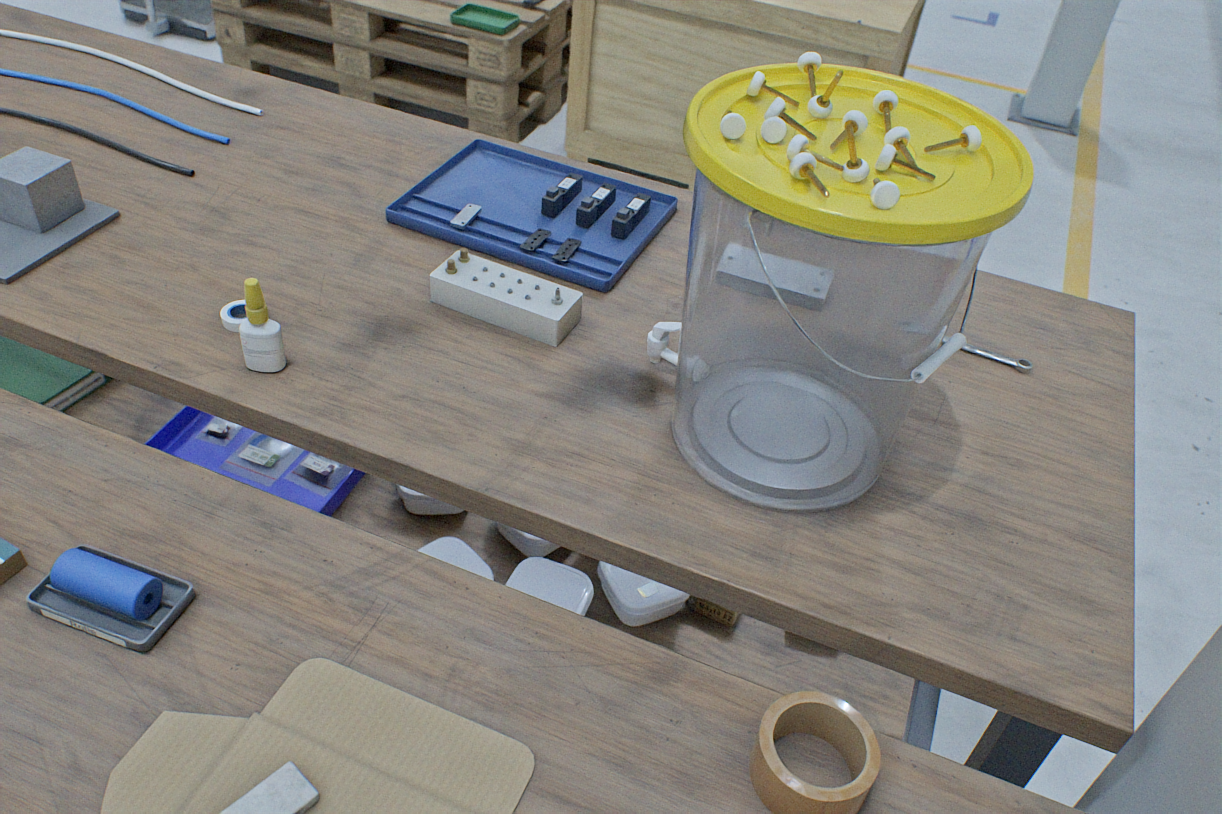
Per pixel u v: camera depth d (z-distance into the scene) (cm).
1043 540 108.7
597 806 81.8
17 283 128.0
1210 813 76.6
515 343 127.1
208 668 88.5
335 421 113.6
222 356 120.5
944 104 101.1
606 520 105.6
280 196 149.1
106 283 129.5
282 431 114.6
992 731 107.6
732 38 300.8
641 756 85.5
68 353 122.2
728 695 90.8
